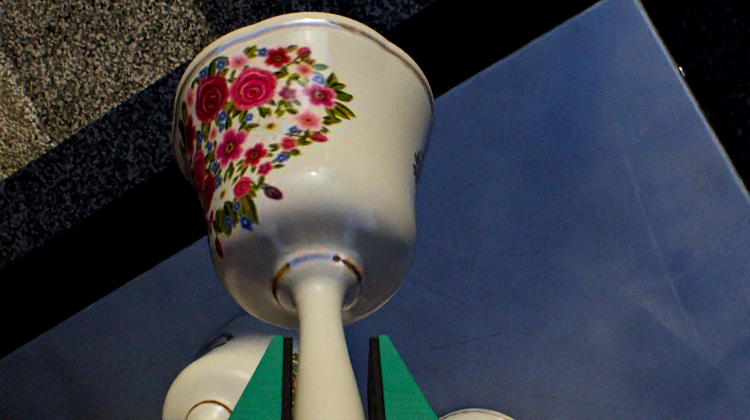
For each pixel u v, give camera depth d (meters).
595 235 0.494
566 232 0.497
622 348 0.495
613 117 0.490
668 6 1.318
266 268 0.300
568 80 0.493
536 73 0.495
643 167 0.489
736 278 0.483
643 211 0.490
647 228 0.490
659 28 1.340
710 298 0.486
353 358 0.519
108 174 0.603
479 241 0.505
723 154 0.482
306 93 0.313
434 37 0.647
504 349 0.505
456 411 0.507
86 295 1.102
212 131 0.319
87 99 0.777
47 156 0.610
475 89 0.501
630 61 0.487
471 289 0.506
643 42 0.486
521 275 0.502
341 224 0.296
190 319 0.534
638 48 0.486
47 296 0.788
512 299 0.503
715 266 0.485
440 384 0.512
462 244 0.506
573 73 0.492
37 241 0.614
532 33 0.898
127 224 0.690
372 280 0.308
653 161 0.488
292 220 0.294
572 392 0.500
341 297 0.299
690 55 1.334
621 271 0.493
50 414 0.551
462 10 0.618
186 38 0.760
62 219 0.610
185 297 0.534
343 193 0.296
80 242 0.664
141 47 0.767
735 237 0.483
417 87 0.340
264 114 0.310
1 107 0.763
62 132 0.782
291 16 0.326
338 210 0.295
